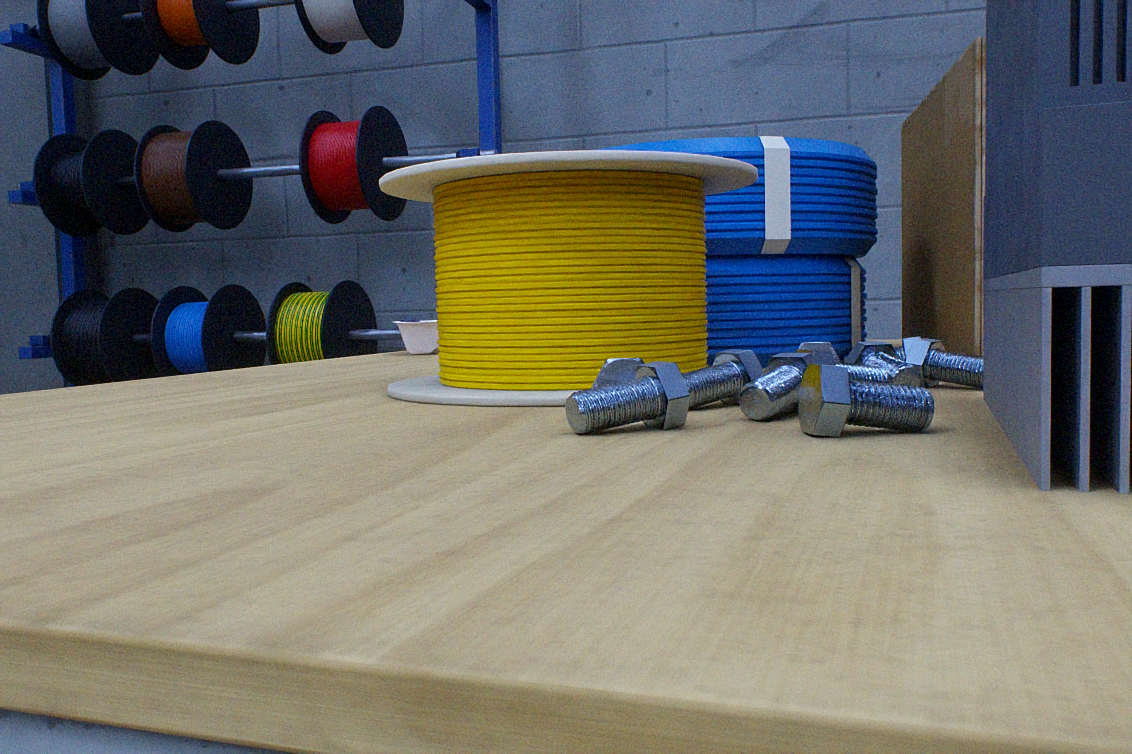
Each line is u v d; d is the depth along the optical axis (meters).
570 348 0.579
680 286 0.608
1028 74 0.311
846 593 0.190
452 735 0.155
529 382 0.584
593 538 0.239
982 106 0.710
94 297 2.438
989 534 0.233
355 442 0.422
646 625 0.174
